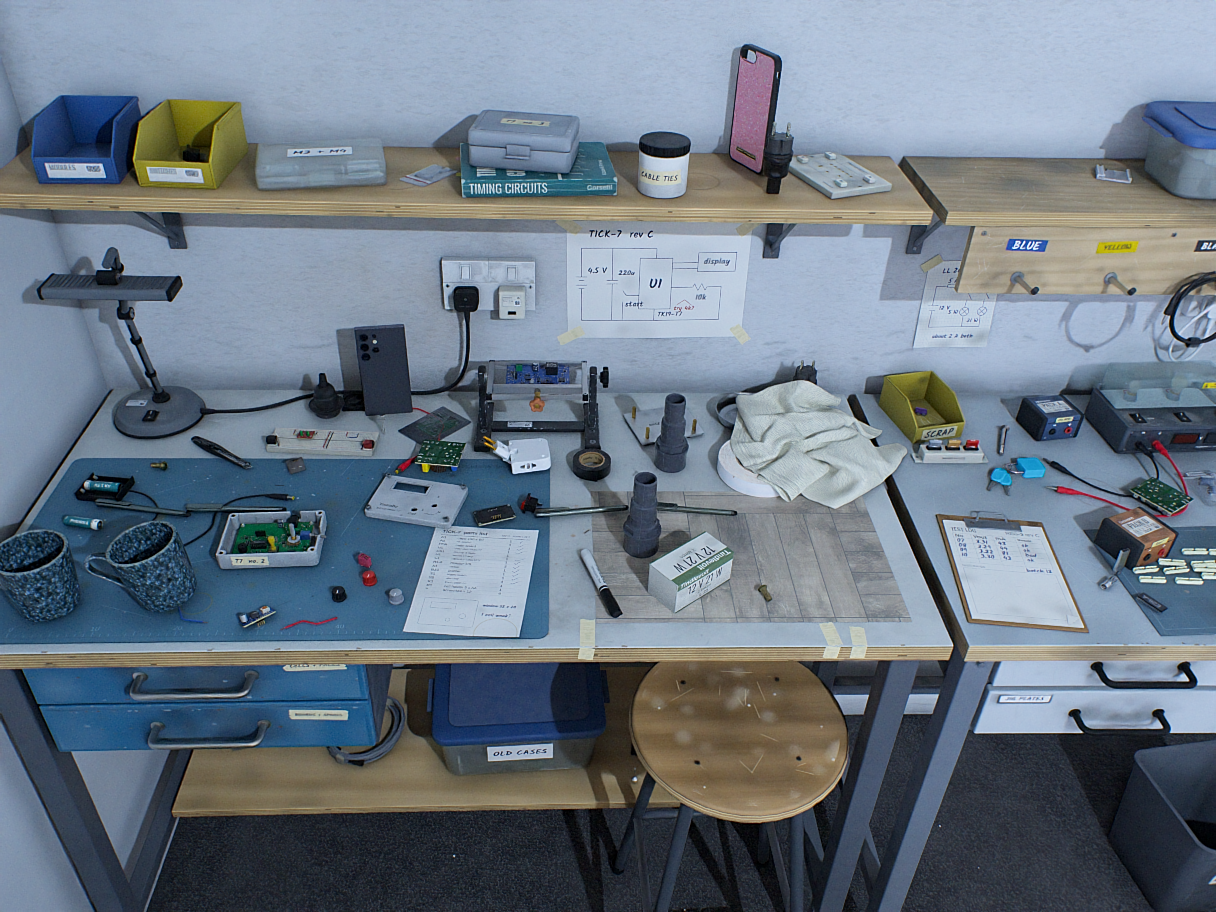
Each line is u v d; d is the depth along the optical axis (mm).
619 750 1944
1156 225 1381
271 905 1888
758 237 1602
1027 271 1421
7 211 1412
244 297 1629
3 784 1409
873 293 1671
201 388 1727
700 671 1571
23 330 1453
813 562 1399
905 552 1424
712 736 1471
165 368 1701
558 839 2016
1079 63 1464
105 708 1325
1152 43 1452
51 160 1305
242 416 1643
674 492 1517
